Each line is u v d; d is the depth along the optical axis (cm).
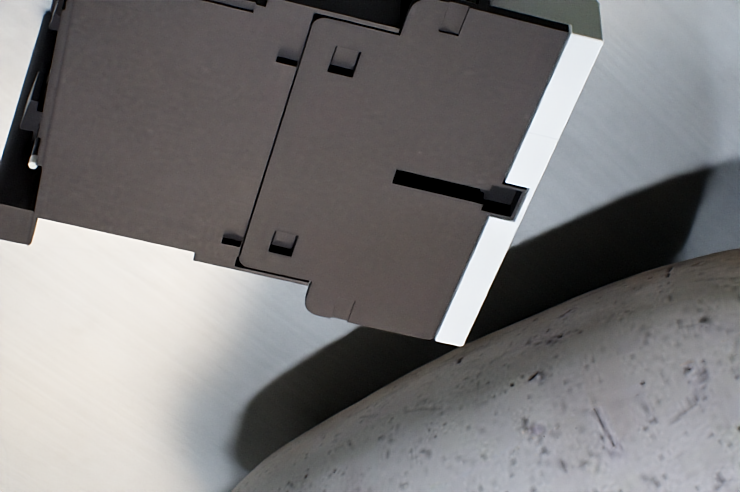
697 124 28.0
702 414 25.4
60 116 22.6
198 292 31.2
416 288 24.5
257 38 21.6
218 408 33.4
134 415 33.6
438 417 27.9
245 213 23.7
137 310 31.6
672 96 27.7
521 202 23.4
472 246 23.9
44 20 26.9
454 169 23.0
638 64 27.3
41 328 32.0
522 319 31.3
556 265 30.3
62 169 23.3
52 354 32.5
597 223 29.6
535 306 31.1
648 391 25.9
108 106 22.5
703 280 26.6
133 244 30.5
